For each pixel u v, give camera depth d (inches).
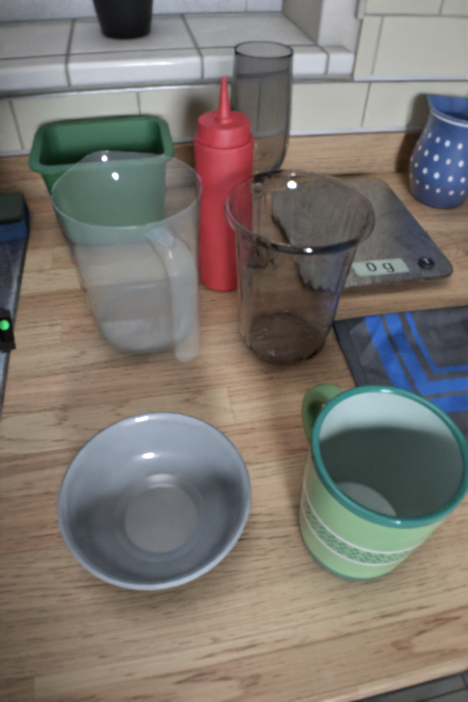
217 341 18.68
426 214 25.29
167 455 14.44
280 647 11.72
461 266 22.33
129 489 14.02
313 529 11.91
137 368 17.68
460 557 13.29
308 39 23.66
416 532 9.91
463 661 11.52
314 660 11.53
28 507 13.99
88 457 13.20
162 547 13.02
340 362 18.12
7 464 14.90
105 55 21.21
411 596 12.58
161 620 12.07
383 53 23.62
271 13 27.20
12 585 12.50
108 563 12.03
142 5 21.99
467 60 24.57
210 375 17.54
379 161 27.58
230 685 11.13
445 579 12.88
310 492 11.25
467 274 21.94
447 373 17.64
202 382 17.31
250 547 13.40
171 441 14.29
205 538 13.00
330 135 26.01
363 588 12.71
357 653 11.65
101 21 22.55
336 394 12.43
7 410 16.27
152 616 12.13
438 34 23.37
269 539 13.57
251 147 16.67
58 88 22.33
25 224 22.39
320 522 11.28
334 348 18.59
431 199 25.35
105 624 11.96
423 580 12.86
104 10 21.90
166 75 21.45
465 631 11.99
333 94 24.71
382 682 11.22
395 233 22.72
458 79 25.10
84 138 22.10
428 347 18.51
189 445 14.21
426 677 11.58
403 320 19.24
